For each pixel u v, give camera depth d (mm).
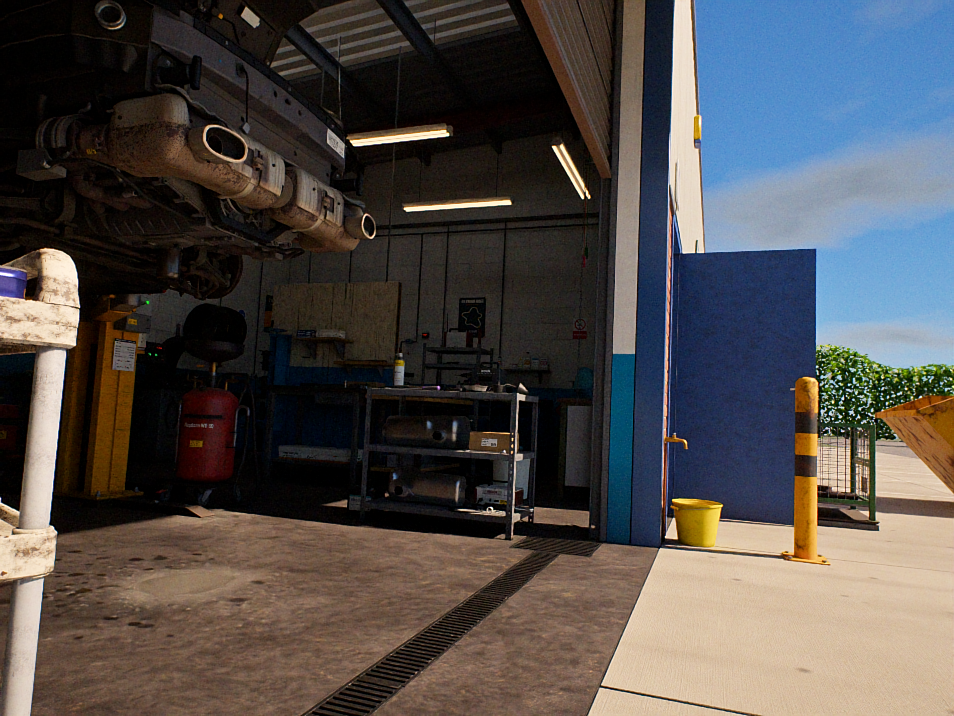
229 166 2091
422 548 3450
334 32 6951
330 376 6739
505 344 9385
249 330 9886
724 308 5161
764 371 5020
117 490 4404
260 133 2396
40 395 949
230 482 4714
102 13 1927
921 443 6920
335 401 6012
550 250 9286
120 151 1947
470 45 7240
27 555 920
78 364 4418
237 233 2465
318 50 7219
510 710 1606
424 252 9968
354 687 1694
